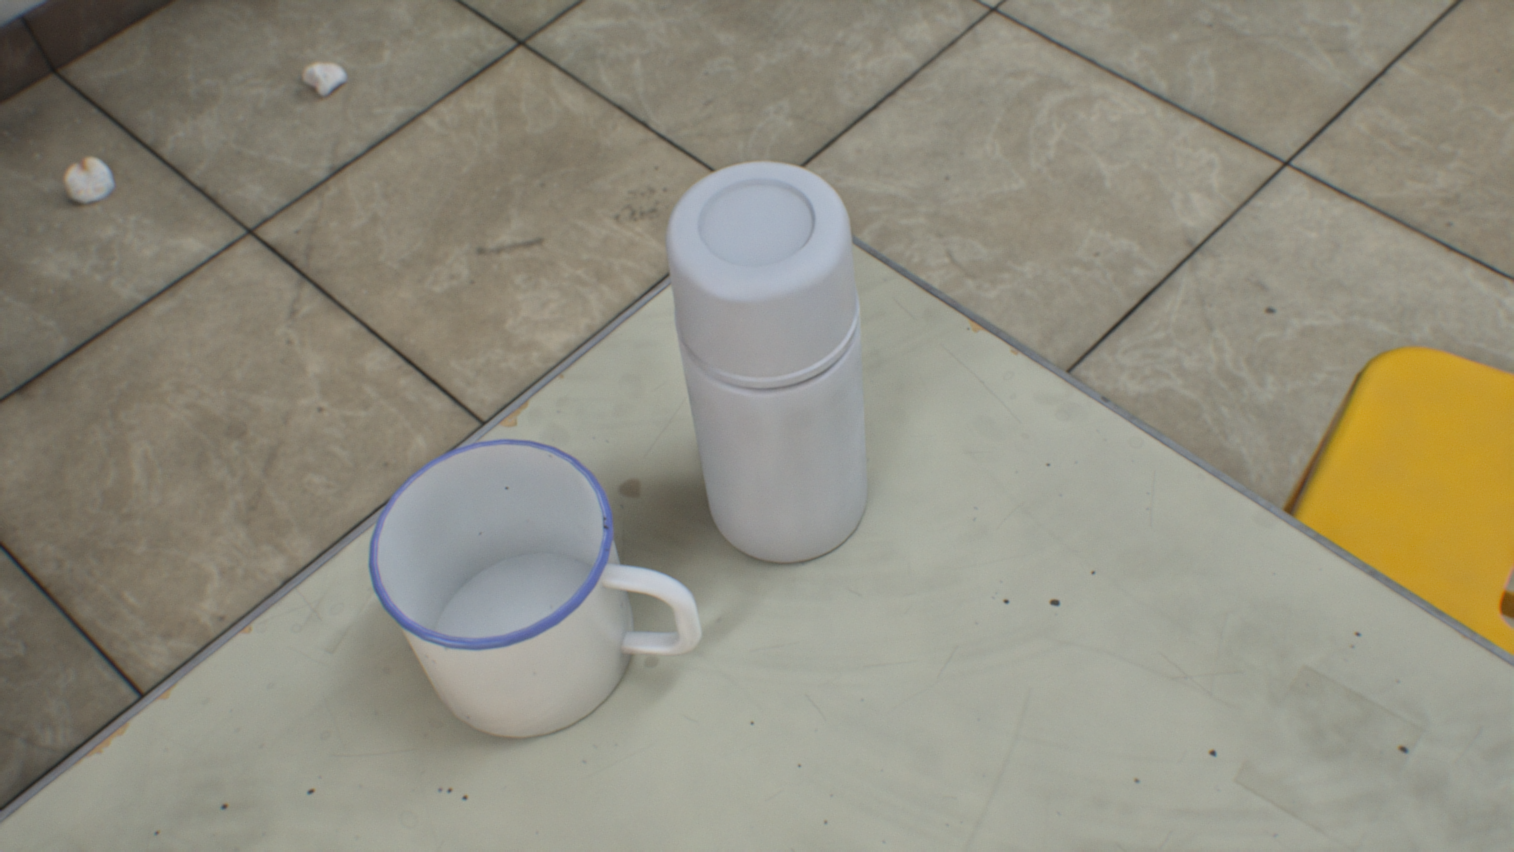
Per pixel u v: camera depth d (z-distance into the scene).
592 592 0.600
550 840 0.624
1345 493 1.025
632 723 0.649
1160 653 0.650
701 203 0.573
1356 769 0.618
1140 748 0.628
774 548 0.675
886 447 0.718
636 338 0.764
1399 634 0.648
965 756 0.631
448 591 0.681
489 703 0.624
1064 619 0.662
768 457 0.622
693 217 0.570
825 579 0.681
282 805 0.641
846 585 0.678
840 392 0.609
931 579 0.677
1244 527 0.681
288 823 0.637
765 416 0.600
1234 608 0.659
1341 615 0.654
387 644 0.679
